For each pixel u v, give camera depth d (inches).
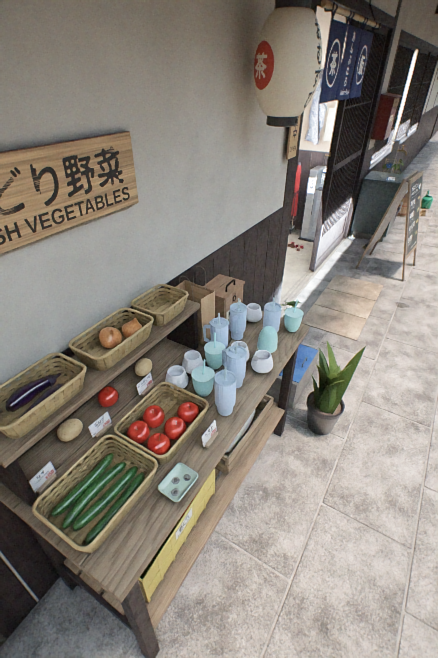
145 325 44.02
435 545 60.11
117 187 41.13
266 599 53.95
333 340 105.96
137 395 49.27
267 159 73.47
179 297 51.92
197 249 61.29
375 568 57.32
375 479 69.83
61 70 32.41
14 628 50.65
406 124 240.71
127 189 42.52
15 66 29.17
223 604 53.44
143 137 43.18
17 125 30.68
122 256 46.39
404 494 67.36
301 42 49.21
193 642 49.88
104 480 37.74
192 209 56.42
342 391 71.00
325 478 70.01
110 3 34.41
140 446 39.55
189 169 52.65
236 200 67.67
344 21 130.85
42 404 33.72
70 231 38.50
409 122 247.74
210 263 66.35
